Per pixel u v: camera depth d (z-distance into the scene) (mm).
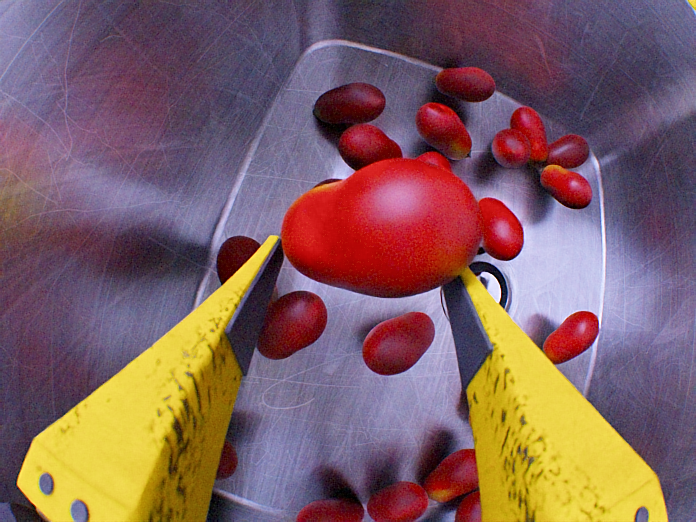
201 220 207
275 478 203
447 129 222
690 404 91
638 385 165
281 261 102
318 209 80
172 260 180
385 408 223
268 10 172
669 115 149
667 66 112
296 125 263
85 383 100
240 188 247
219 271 184
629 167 234
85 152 81
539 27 181
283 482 202
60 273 82
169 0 82
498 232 208
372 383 226
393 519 156
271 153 256
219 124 186
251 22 161
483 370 59
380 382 227
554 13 156
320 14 244
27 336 62
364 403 223
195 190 186
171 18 91
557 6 146
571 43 177
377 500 176
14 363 52
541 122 239
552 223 269
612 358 216
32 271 65
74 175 79
